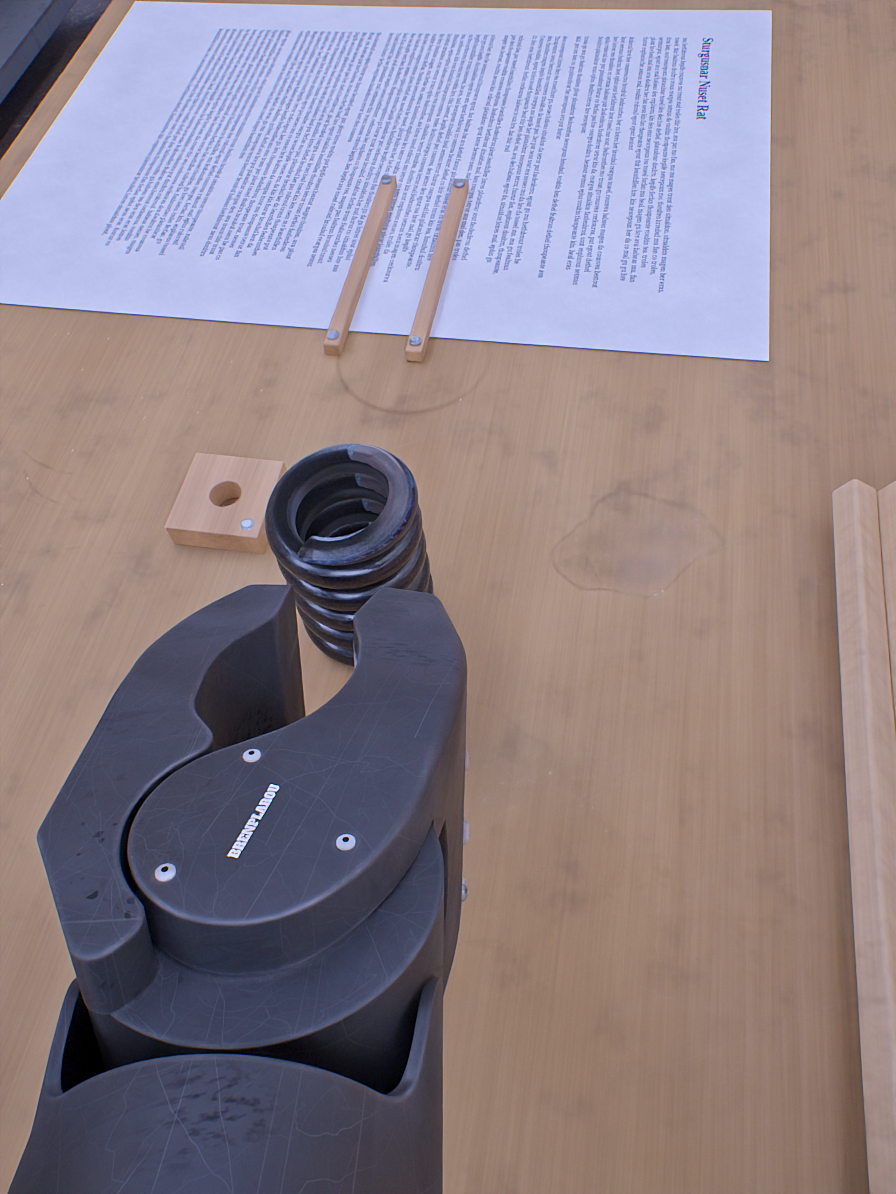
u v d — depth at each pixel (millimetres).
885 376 394
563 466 382
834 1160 248
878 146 478
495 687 329
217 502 381
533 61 545
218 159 517
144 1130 119
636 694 324
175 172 513
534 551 360
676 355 411
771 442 380
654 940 280
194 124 537
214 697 199
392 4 596
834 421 383
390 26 579
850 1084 257
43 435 414
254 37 585
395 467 294
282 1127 121
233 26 594
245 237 478
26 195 512
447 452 391
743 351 407
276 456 397
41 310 460
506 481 380
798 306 421
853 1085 256
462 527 369
